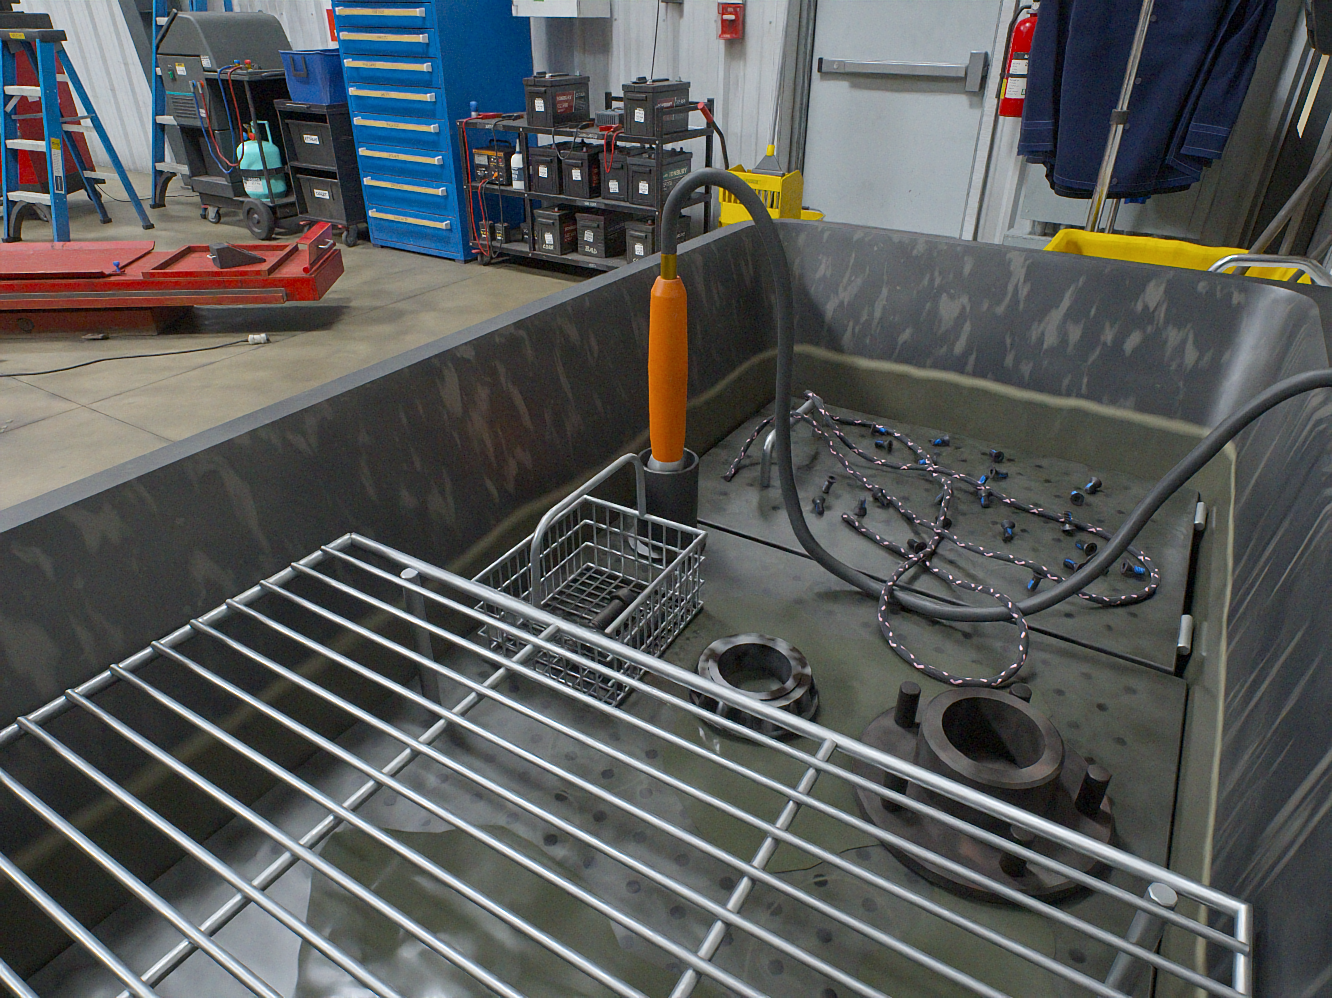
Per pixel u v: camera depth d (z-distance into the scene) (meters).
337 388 0.524
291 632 0.420
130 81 6.922
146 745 0.355
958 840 0.430
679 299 0.580
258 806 0.458
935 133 4.148
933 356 0.882
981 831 0.322
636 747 0.497
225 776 0.452
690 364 0.821
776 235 0.541
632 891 0.416
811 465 0.808
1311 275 1.268
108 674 0.397
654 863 0.430
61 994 0.371
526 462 0.639
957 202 4.231
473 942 0.392
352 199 5.045
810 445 0.845
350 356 3.559
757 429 0.801
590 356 0.701
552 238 4.455
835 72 4.269
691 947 0.392
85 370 3.399
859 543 0.691
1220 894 0.302
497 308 4.142
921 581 0.645
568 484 0.676
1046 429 0.835
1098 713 0.525
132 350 3.599
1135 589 0.639
